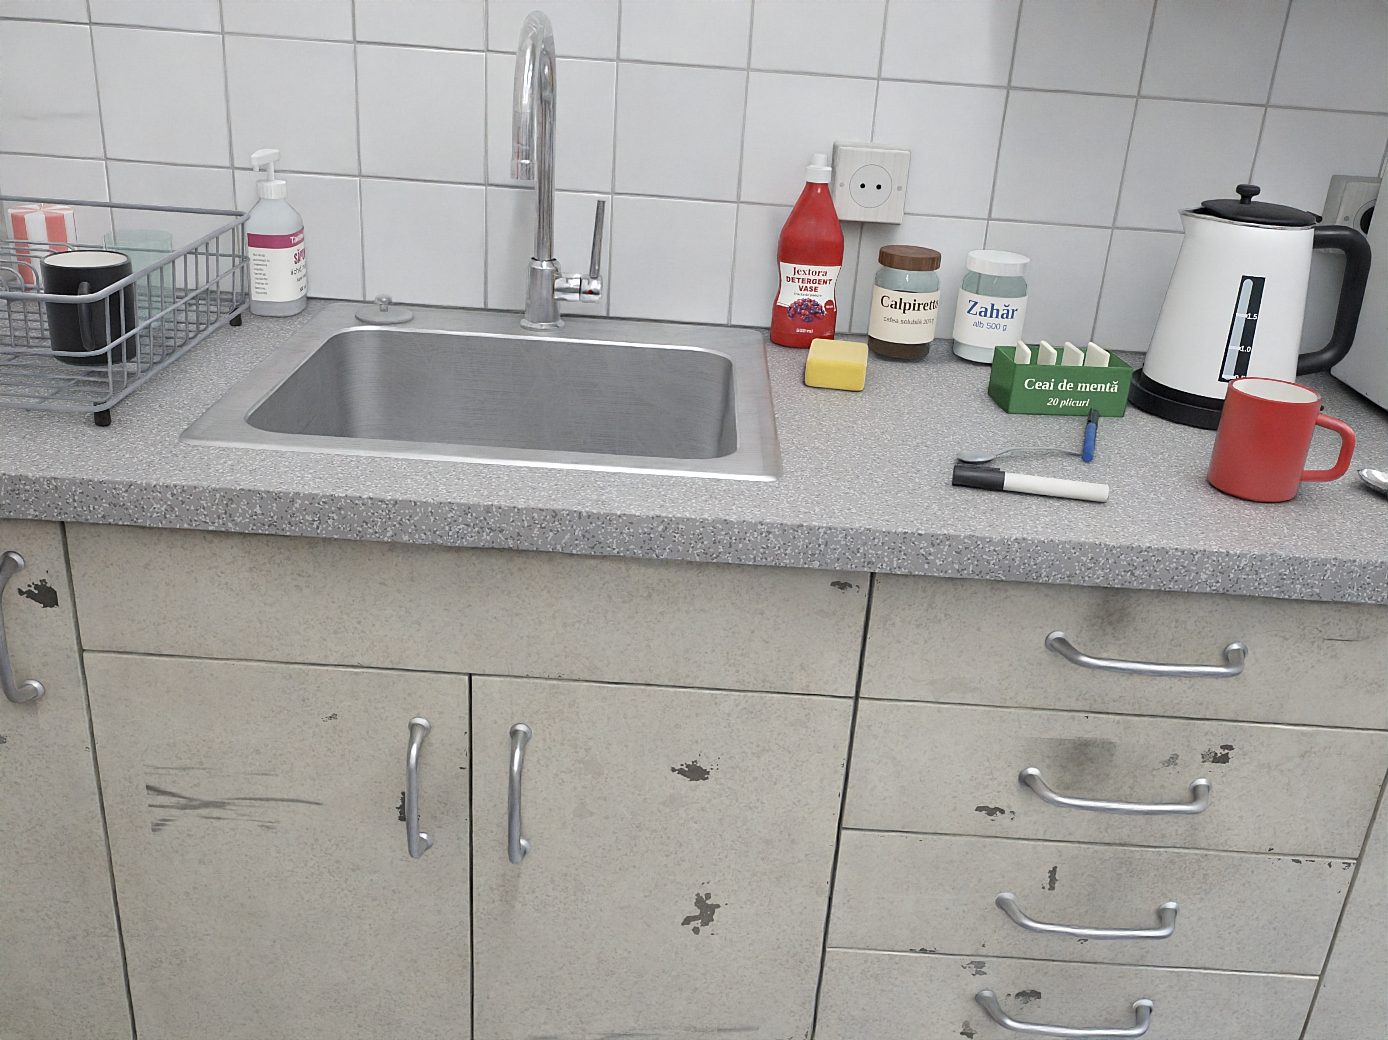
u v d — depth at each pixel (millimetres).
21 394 1146
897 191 1511
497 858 1235
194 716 1175
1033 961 1278
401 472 1097
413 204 1561
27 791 1209
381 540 1060
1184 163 1533
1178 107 1508
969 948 1272
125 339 1154
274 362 1347
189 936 1276
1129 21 1472
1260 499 1160
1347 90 1499
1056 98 1506
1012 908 1229
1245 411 1144
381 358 1514
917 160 1535
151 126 1528
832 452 1213
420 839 1215
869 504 1099
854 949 1277
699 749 1184
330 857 1236
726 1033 1318
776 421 1286
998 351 1388
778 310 1530
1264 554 1057
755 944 1273
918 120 1517
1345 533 1108
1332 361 1395
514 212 1564
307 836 1227
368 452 1128
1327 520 1134
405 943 1276
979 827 1215
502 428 1542
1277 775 1189
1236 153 1528
